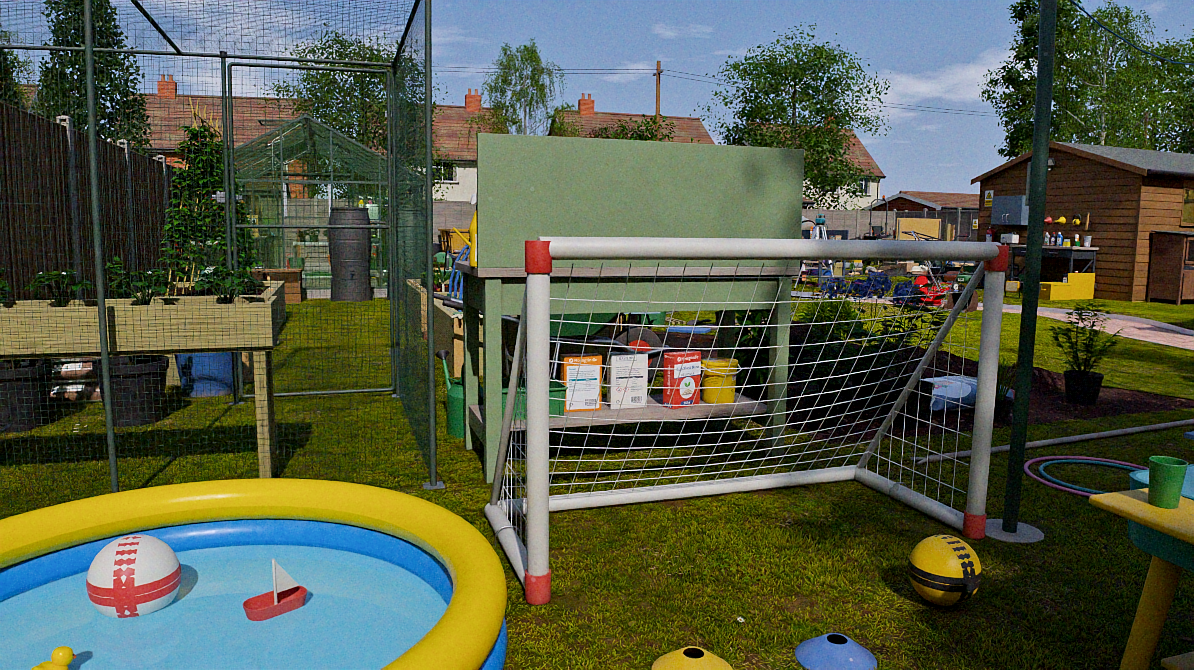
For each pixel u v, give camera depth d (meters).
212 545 2.303
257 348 2.878
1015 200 13.782
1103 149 13.093
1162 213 11.960
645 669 1.782
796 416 4.317
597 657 1.834
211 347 2.809
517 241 2.991
